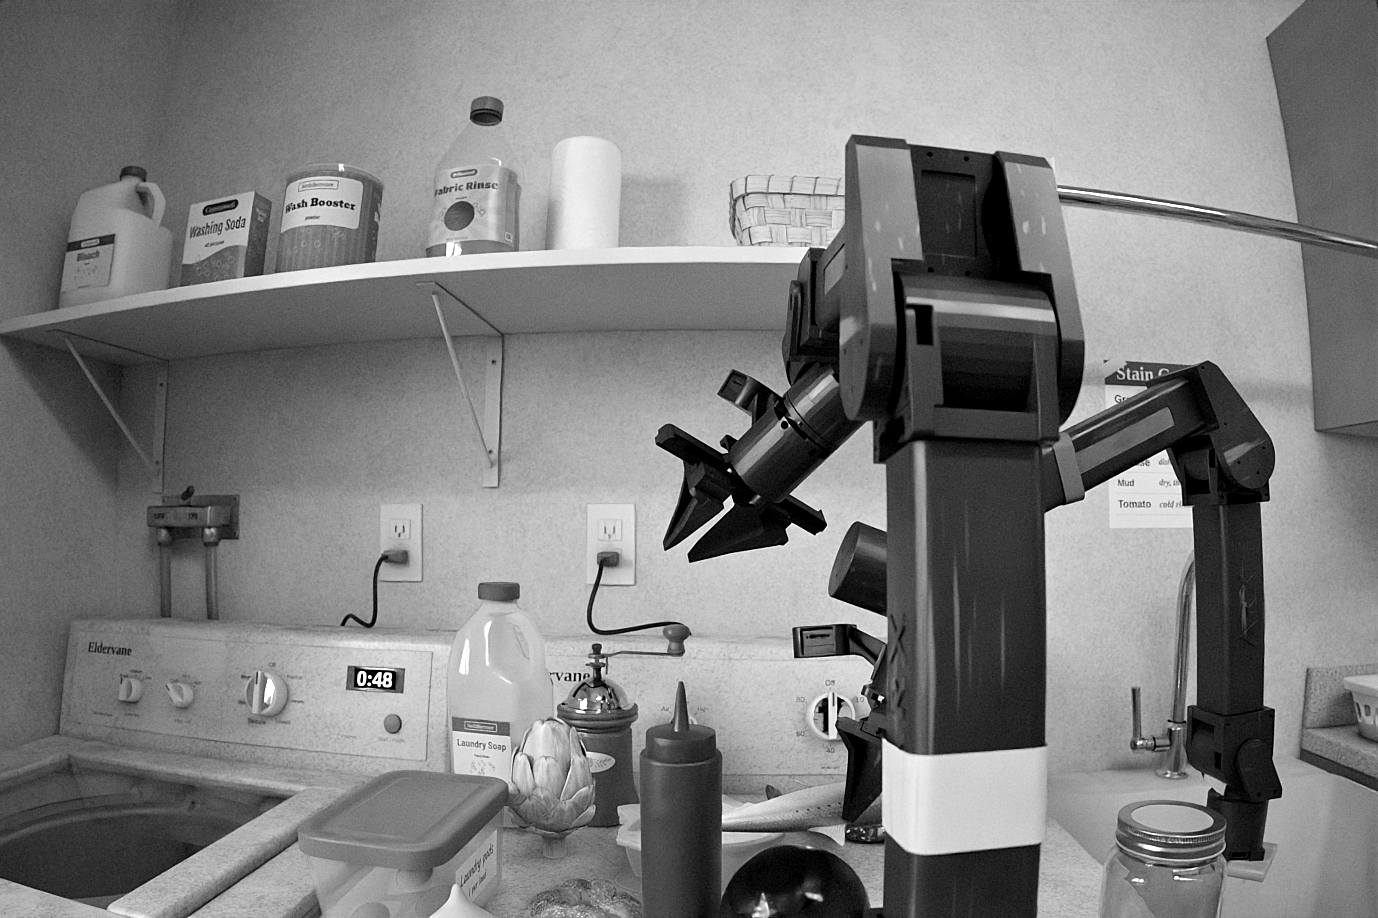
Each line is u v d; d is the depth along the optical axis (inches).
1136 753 42.60
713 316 41.06
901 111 43.79
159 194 36.89
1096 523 44.70
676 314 40.64
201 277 37.04
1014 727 10.86
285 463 44.23
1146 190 44.03
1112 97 43.80
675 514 25.35
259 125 43.42
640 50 43.54
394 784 24.54
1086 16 43.59
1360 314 38.92
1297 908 40.22
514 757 28.87
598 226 39.15
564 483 44.41
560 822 27.20
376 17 43.23
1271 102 43.82
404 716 37.26
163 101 43.13
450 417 44.23
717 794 20.24
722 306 39.13
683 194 43.90
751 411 25.05
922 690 10.86
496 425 44.08
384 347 44.05
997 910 10.68
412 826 21.01
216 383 44.01
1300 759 45.12
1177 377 24.87
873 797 23.27
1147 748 42.51
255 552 44.40
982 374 11.11
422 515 44.35
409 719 37.23
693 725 21.26
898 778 11.32
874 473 44.52
